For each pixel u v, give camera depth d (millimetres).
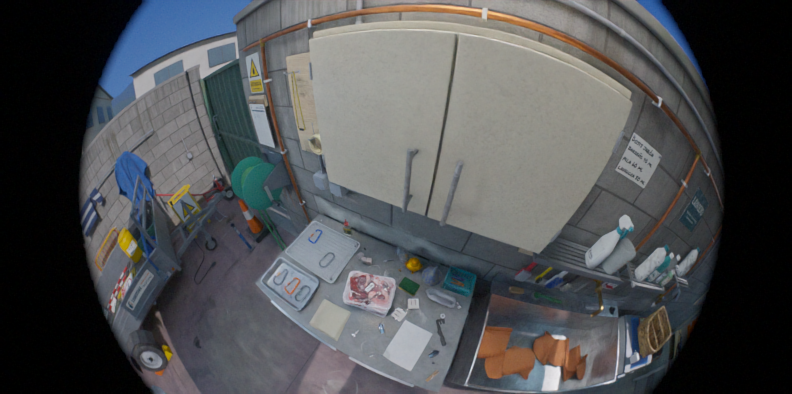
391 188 486
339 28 292
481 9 323
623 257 477
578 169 254
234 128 1848
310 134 844
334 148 485
